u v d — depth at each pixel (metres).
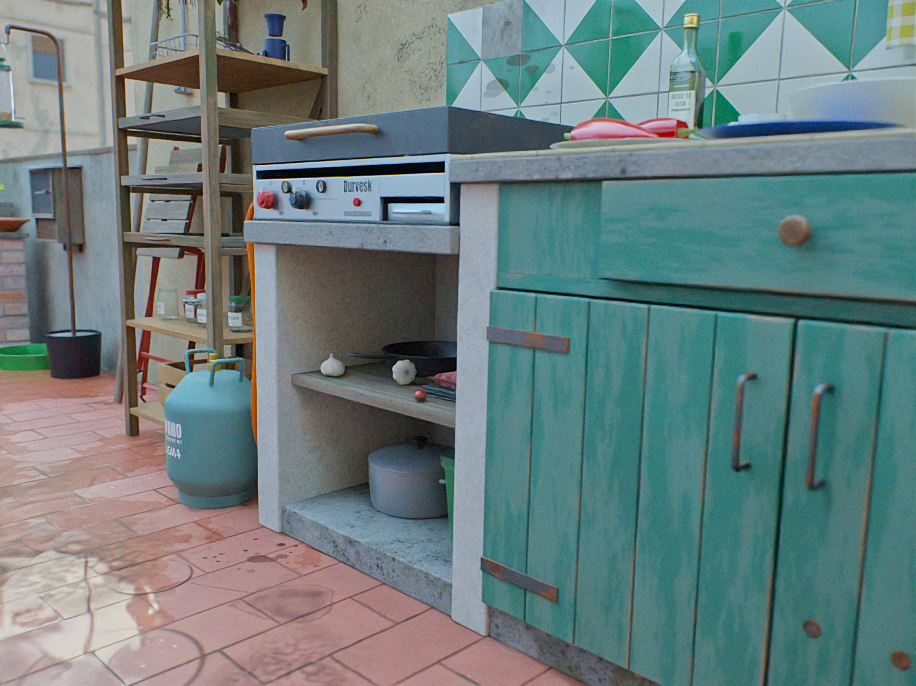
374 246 1.545
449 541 1.722
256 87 2.723
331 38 2.440
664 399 1.135
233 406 2.042
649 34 1.728
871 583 0.963
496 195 1.345
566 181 1.245
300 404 1.923
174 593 1.611
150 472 2.362
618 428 1.193
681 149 1.082
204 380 2.057
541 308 1.274
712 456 1.091
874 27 1.424
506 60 2.008
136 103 3.439
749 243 1.028
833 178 0.950
